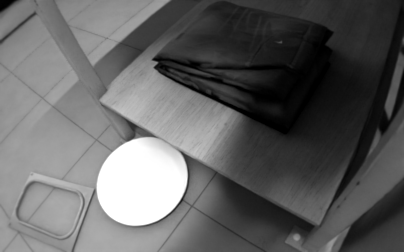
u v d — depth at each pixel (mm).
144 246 667
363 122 518
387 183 238
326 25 700
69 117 965
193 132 572
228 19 629
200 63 569
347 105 547
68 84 1074
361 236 375
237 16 631
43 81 1124
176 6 1262
